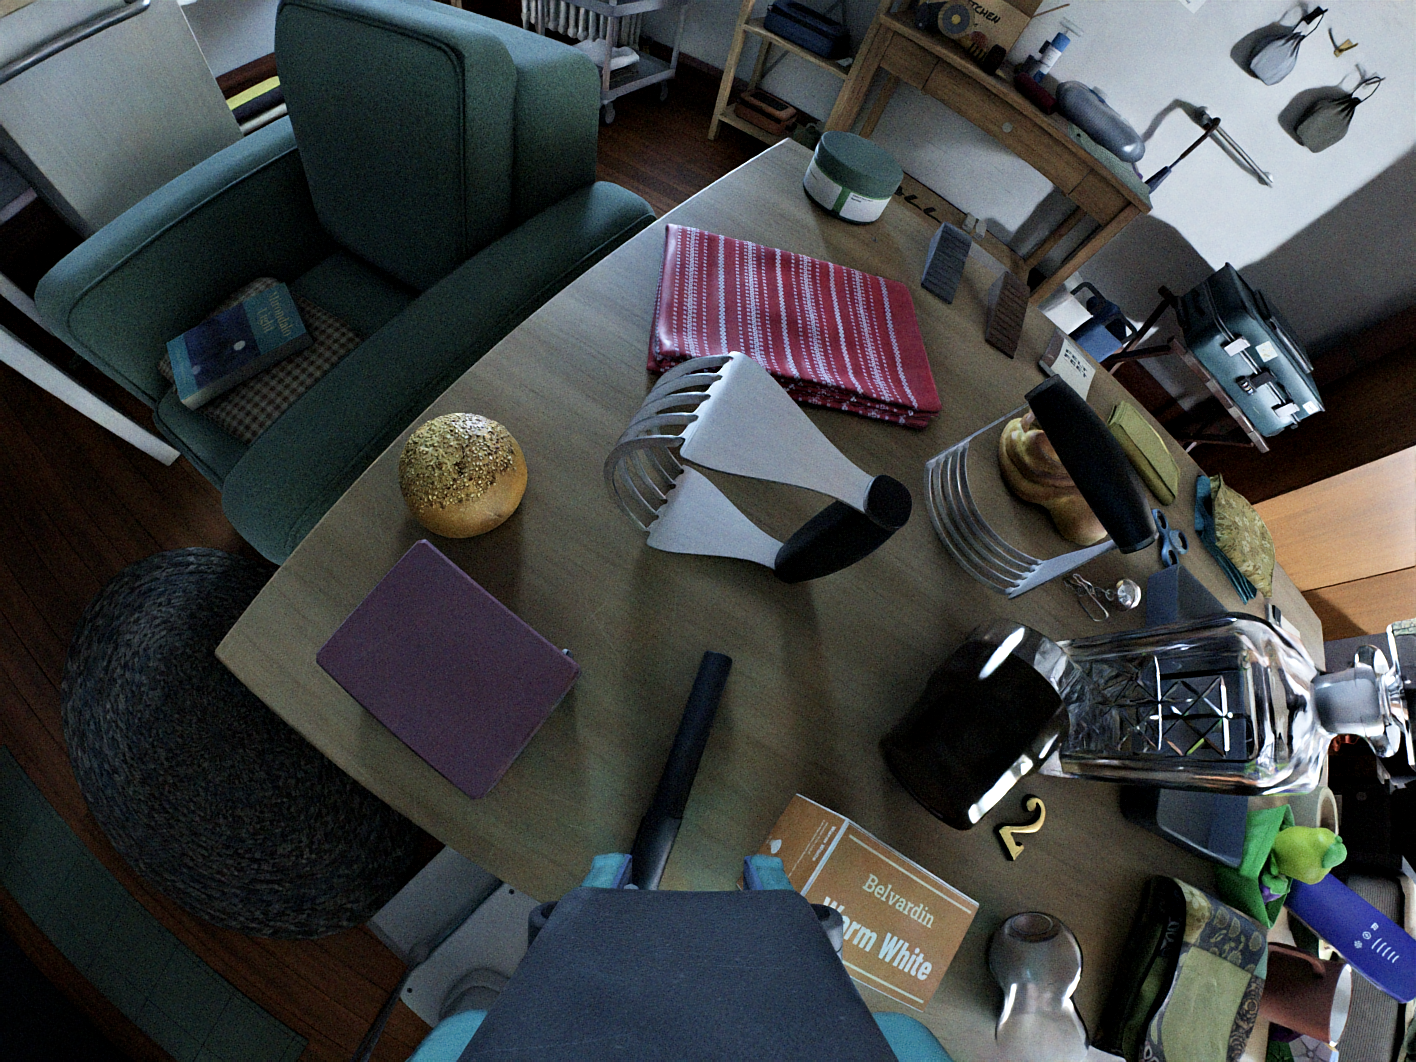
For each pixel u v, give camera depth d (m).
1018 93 0.955
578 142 0.494
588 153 0.525
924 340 0.398
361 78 0.336
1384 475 0.936
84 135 0.336
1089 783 0.298
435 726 0.176
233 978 0.538
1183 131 1.004
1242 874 0.277
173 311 0.447
